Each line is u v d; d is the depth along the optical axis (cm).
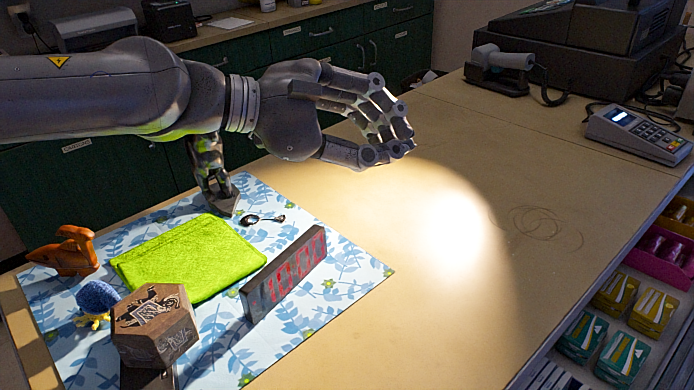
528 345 55.2
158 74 41.2
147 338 49.8
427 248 70.4
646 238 100.3
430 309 60.5
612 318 84.4
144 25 199.6
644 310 80.6
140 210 195.1
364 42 246.7
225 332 58.9
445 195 81.8
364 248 71.2
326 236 73.8
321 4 222.9
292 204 81.6
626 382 71.3
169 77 41.1
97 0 183.8
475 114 108.5
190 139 74.3
